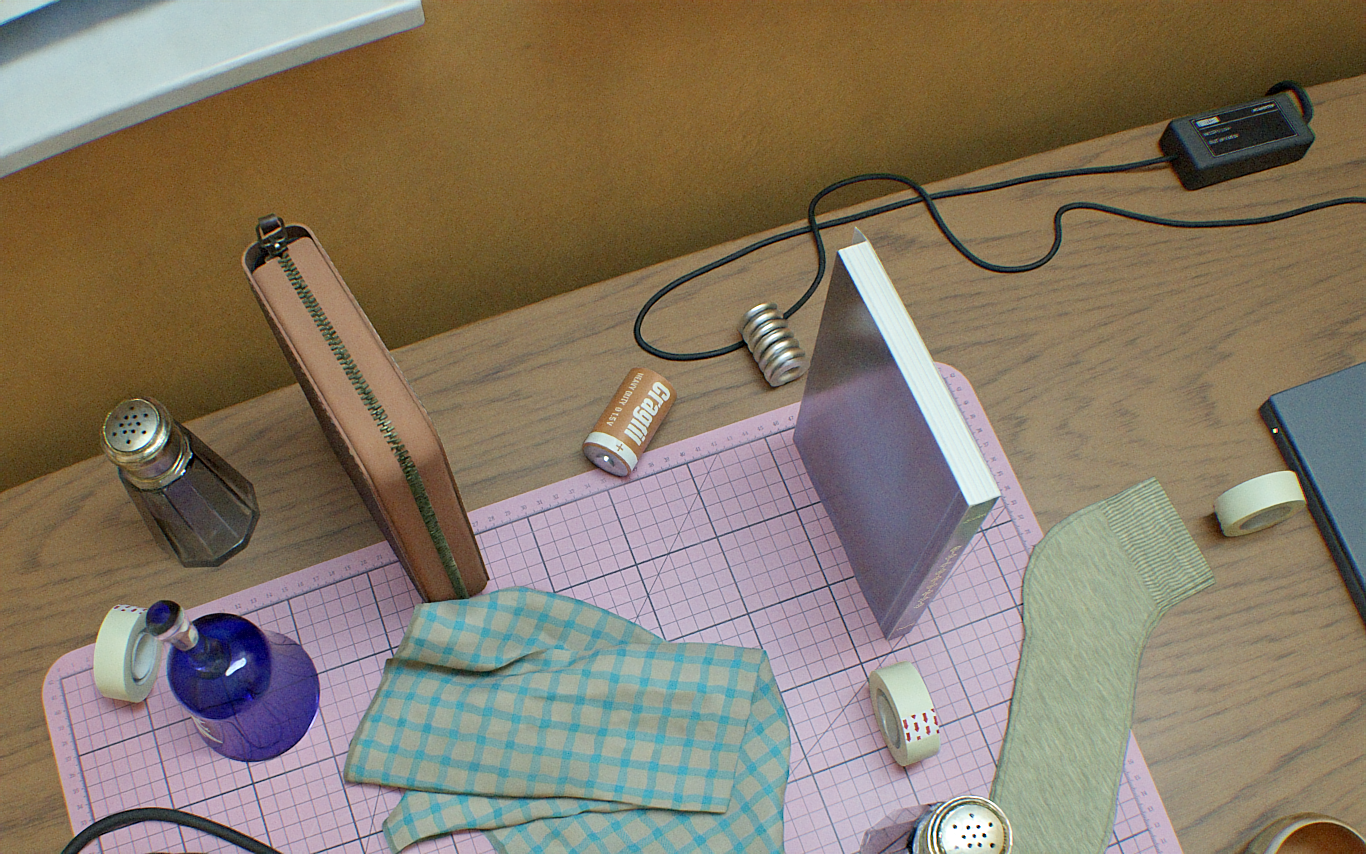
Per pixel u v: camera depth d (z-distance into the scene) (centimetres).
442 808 73.4
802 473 80.6
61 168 64.3
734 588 78.6
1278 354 82.3
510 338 84.4
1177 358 82.4
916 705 70.4
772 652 77.3
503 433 82.4
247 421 83.3
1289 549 78.2
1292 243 84.9
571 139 78.0
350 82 66.7
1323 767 74.0
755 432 81.5
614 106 76.3
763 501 80.1
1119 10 81.7
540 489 80.9
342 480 81.8
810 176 90.5
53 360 79.7
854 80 81.2
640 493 80.6
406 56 66.3
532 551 79.7
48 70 60.0
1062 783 73.8
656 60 73.5
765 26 73.5
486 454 82.0
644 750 74.6
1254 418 81.0
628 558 79.4
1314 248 84.8
